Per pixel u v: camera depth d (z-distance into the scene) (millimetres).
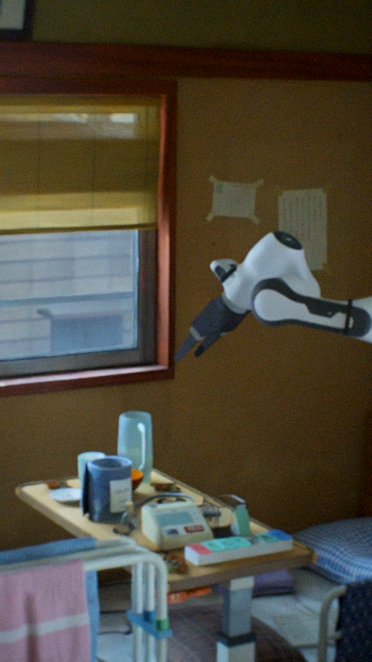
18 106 3483
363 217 4108
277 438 4070
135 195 3722
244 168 3858
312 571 3828
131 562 2339
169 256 3755
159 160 3758
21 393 3584
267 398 4027
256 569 2802
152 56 3623
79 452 3724
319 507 4197
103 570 3824
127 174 3685
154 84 3645
